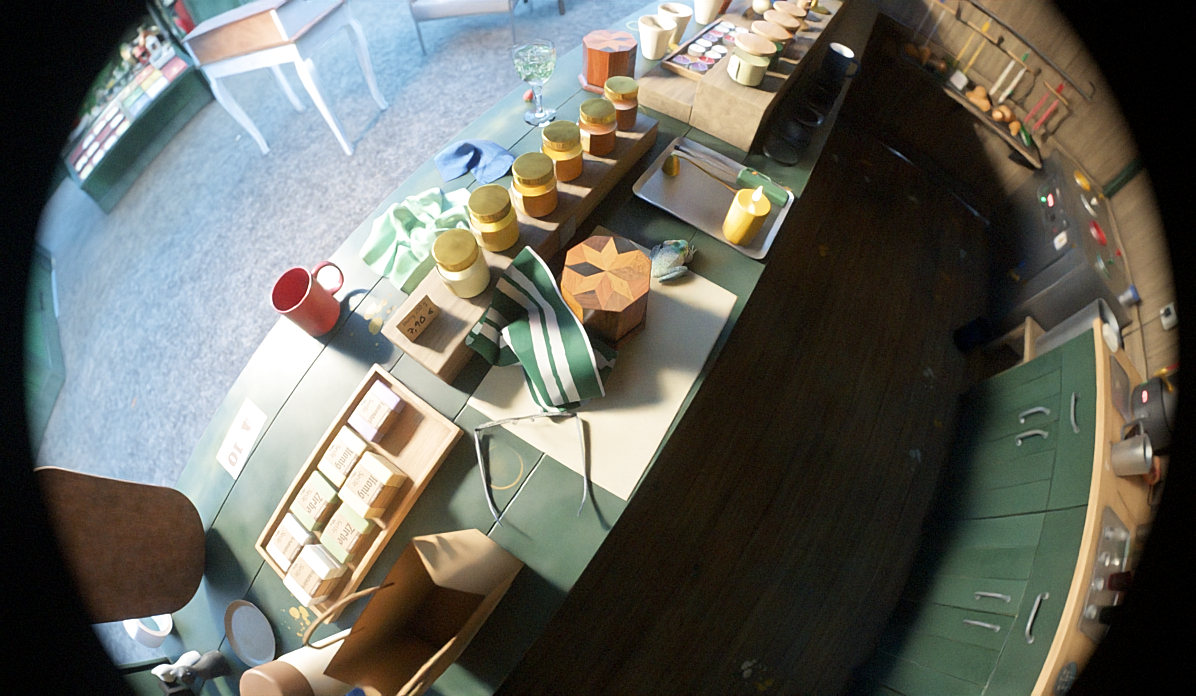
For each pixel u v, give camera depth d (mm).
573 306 542
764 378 1558
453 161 738
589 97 827
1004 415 1153
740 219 631
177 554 401
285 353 600
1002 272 1587
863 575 1288
